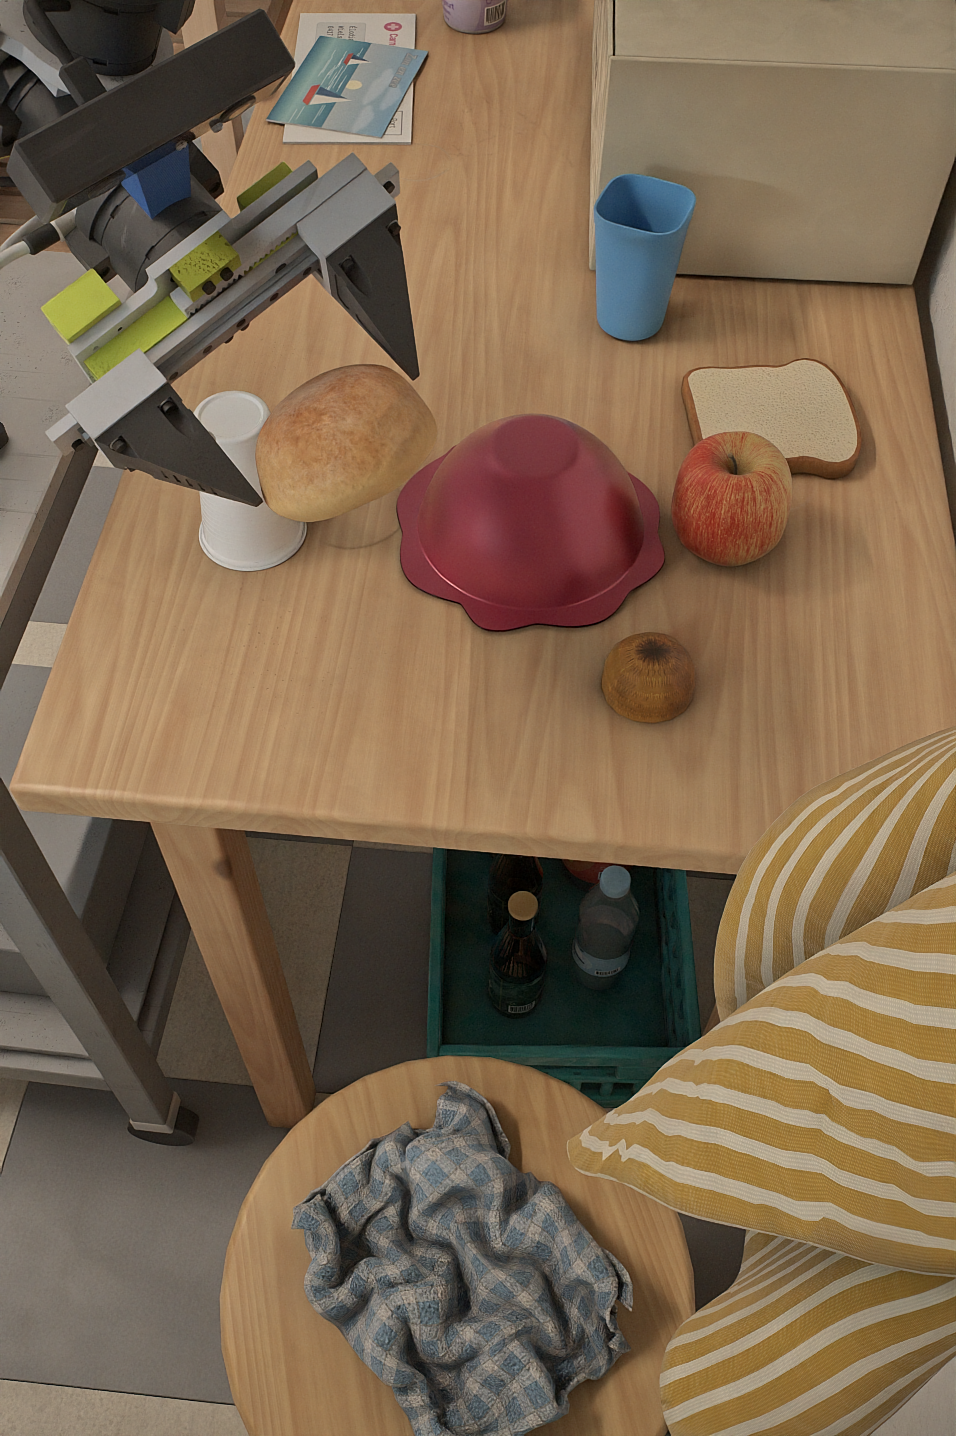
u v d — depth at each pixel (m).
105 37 0.534
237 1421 1.200
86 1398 1.210
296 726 0.749
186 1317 1.251
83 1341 1.238
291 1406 0.808
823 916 0.435
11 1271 1.274
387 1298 0.808
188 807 0.721
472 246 1.017
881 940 0.331
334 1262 0.817
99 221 0.579
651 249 0.873
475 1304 0.824
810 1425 0.440
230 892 0.910
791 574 0.820
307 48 1.184
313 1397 0.811
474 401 0.912
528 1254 0.833
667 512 0.851
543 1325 0.803
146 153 0.516
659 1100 0.437
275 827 0.730
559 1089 0.926
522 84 1.156
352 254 0.583
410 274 0.996
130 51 0.545
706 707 0.760
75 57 0.541
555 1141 0.905
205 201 0.581
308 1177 0.889
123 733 0.745
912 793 0.386
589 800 0.722
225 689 0.764
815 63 0.856
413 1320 0.804
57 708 0.755
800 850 0.441
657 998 1.432
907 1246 0.322
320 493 0.562
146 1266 1.278
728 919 0.488
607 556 0.792
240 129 1.633
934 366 0.974
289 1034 1.181
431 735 0.746
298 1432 0.800
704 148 0.906
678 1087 0.423
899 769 0.408
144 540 0.833
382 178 0.595
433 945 1.306
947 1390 0.767
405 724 0.751
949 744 0.391
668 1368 0.494
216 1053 1.404
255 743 0.742
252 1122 1.361
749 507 0.772
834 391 0.901
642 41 0.870
